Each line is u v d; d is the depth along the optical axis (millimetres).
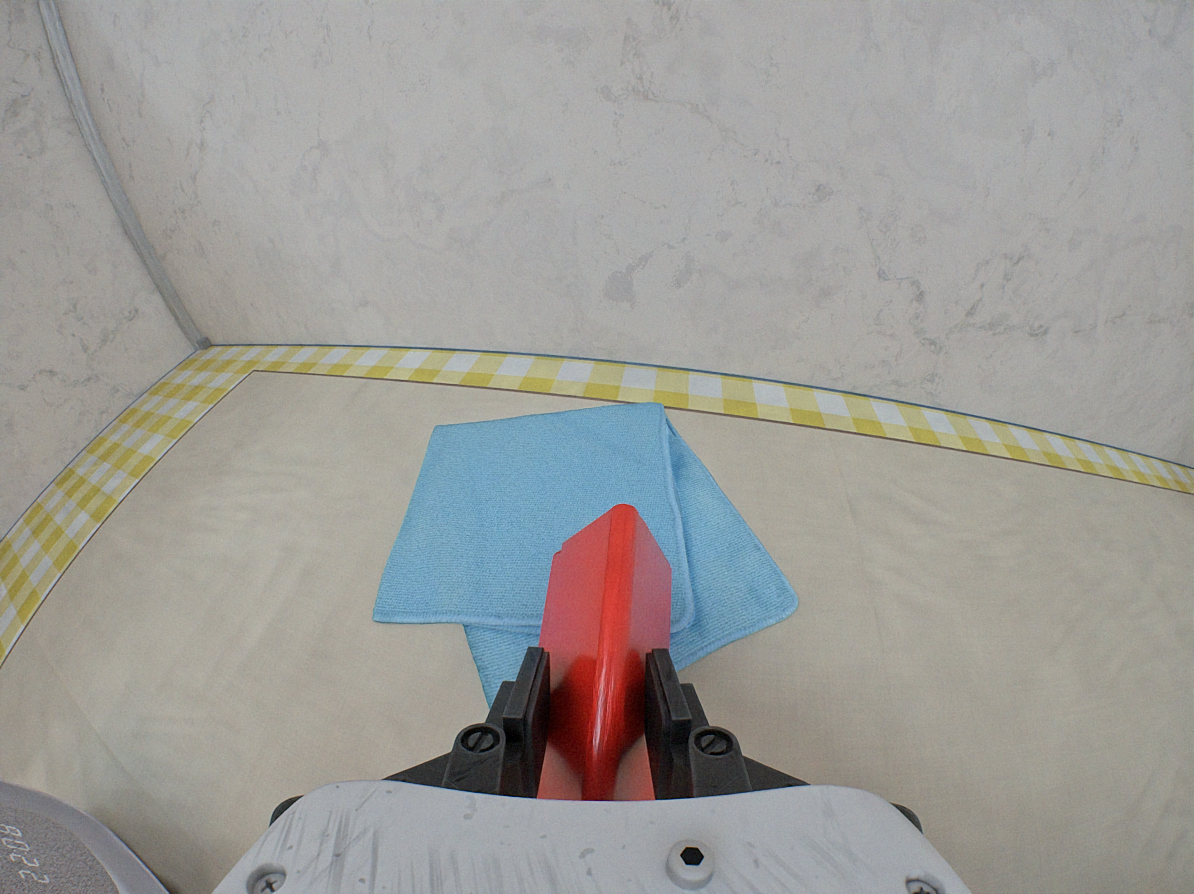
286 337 462
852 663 180
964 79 150
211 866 94
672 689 92
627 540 122
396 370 399
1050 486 255
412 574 223
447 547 230
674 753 76
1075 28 88
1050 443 299
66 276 263
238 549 234
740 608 205
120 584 198
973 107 160
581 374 380
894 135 195
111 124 228
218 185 300
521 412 339
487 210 304
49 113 161
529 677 98
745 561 225
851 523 247
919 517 246
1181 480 239
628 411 318
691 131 233
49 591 178
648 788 108
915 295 272
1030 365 274
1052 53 109
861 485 271
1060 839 83
